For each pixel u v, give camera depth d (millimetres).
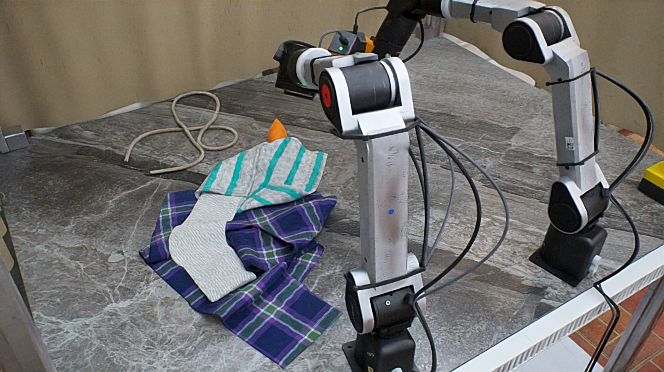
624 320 2024
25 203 1092
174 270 962
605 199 919
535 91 1480
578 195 886
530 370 1587
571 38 859
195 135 1287
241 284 928
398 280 724
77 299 912
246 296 879
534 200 1131
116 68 1315
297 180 1153
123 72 1333
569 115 850
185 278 948
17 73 1213
